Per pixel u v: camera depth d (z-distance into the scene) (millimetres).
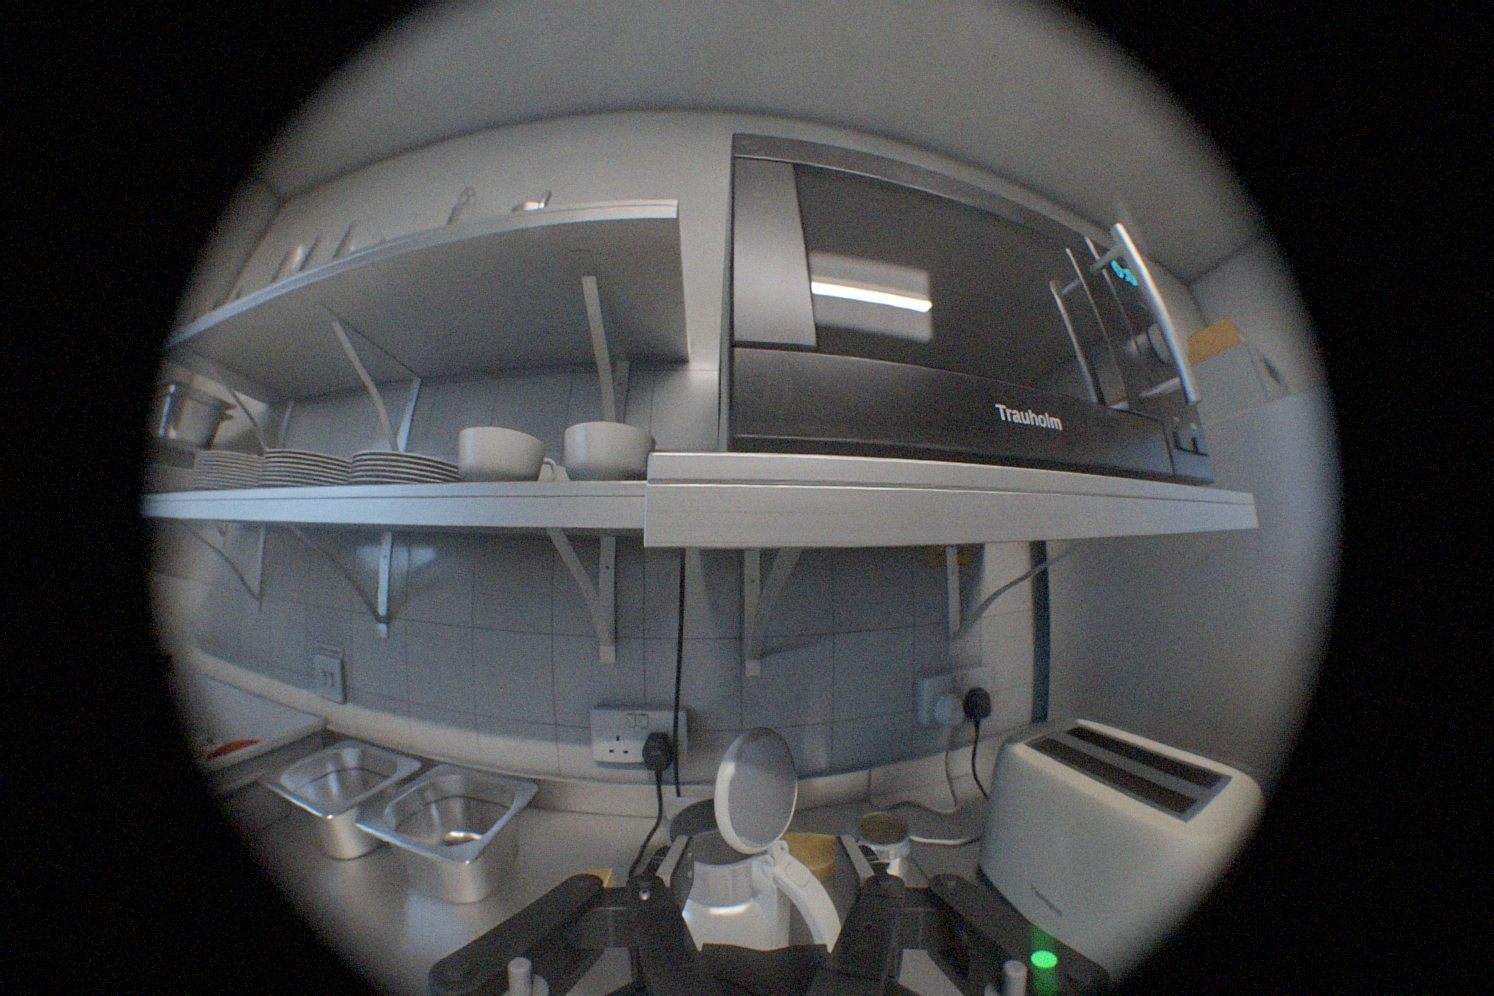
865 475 122
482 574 487
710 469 117
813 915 167
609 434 271
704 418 563
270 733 290
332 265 241
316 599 435
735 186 174
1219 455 239
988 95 586
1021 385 169
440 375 532
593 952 58
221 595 390
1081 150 644
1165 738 268
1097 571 423
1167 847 109
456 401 528
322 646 421
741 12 467
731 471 118
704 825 277
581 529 405
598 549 513
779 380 151
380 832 203
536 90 602
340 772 294
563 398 547
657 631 501
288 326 300
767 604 393
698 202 656
